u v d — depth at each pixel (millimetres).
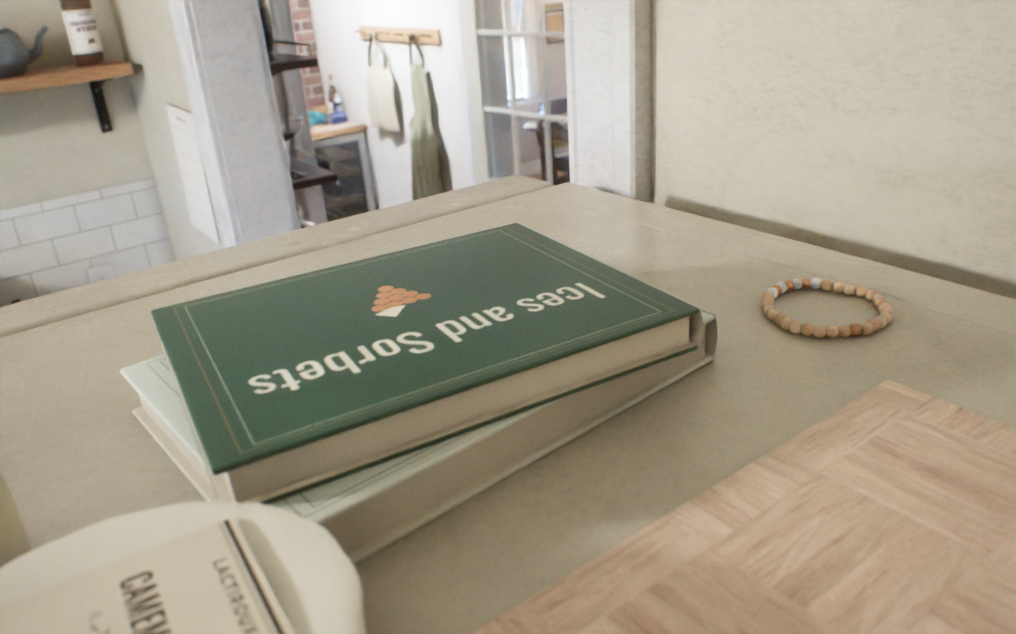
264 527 208
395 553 247
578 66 684
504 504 265
